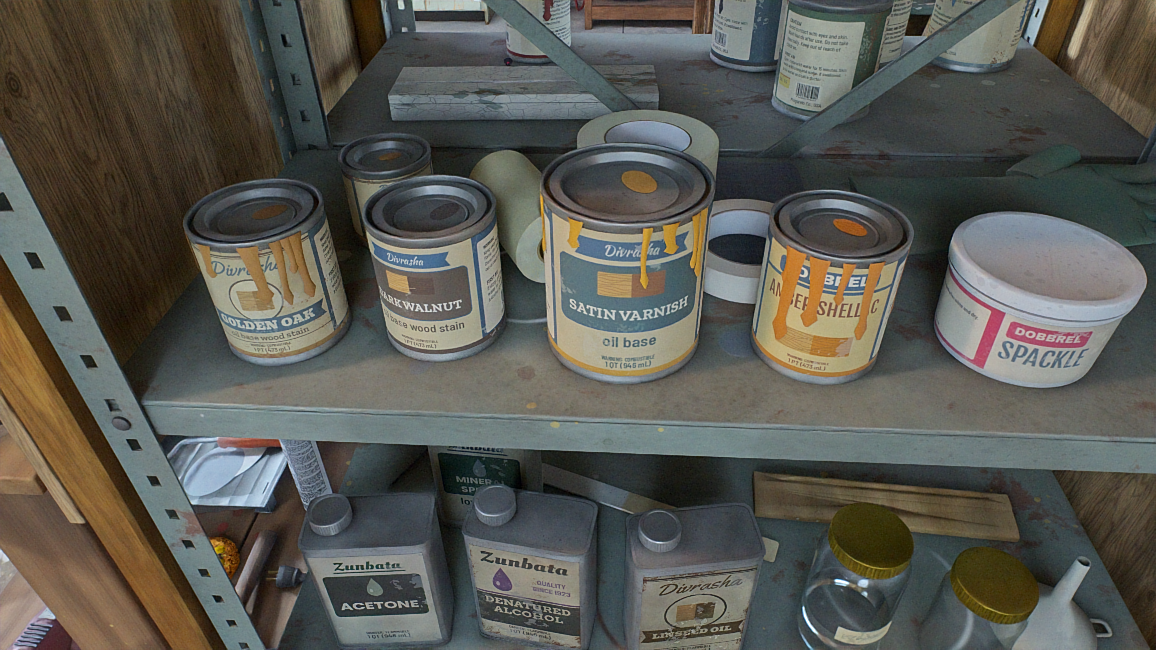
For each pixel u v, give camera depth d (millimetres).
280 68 747
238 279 480
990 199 627
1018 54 1003
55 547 624
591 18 4001
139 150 617
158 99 640
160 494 553
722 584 681
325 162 773
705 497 928
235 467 1295
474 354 531
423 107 843
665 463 972
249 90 793
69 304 445
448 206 514
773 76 949
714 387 503
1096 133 808
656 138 726
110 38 579
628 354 490
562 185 481
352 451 1369
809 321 475
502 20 4184
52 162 524
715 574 669
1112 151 773
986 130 816
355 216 630
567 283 475
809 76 810
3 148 384
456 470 833
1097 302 452
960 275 496
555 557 675
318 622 803
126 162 602
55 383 481
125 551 586
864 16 763
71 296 442
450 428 495
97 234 571
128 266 608
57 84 526
